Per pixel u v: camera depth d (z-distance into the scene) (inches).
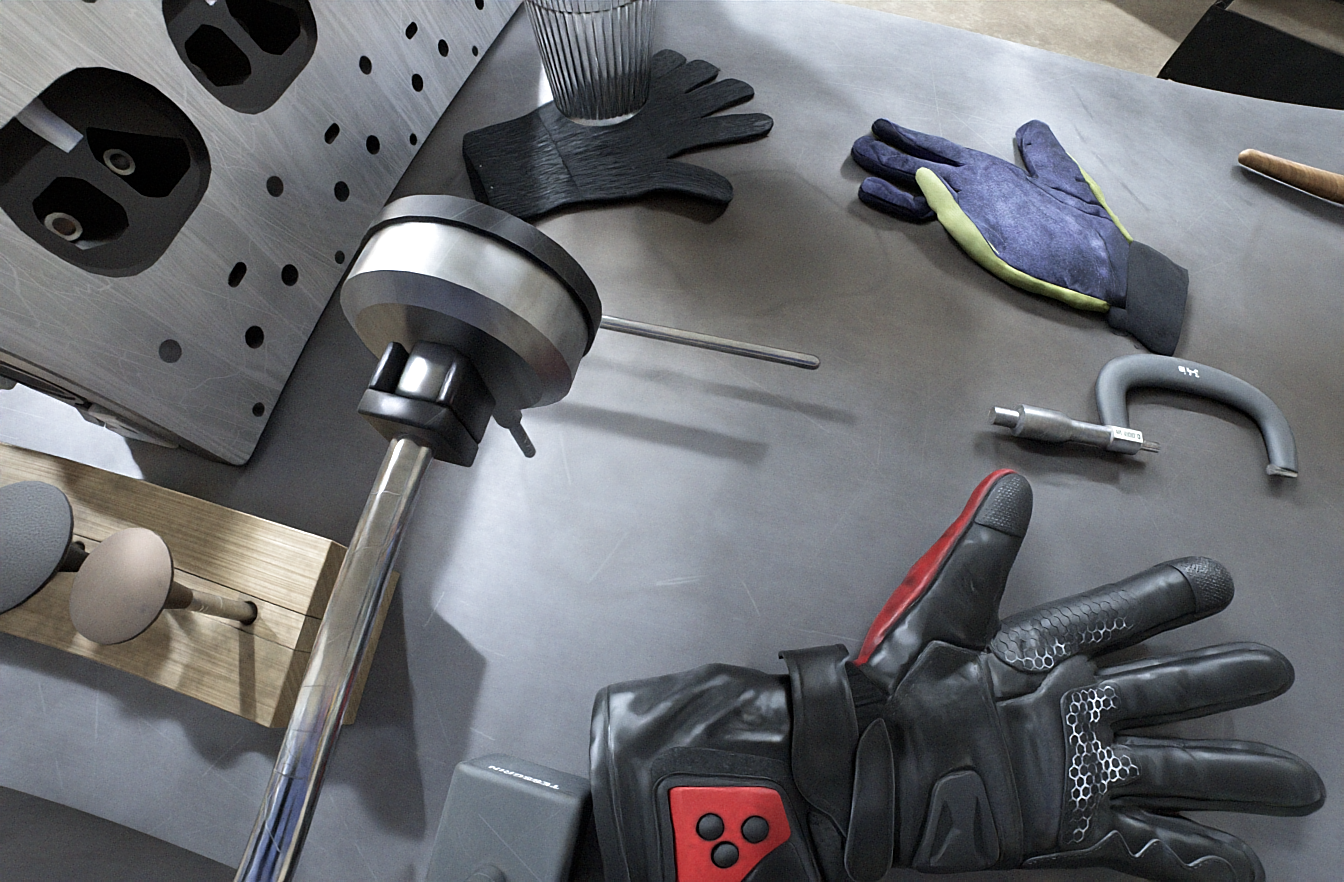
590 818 10.17
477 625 11.47
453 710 10.86
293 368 13.65
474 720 10.80
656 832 8.41
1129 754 9.00
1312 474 12.55
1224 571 9.82
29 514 6.74
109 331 9.21
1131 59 74.36
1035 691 9.30
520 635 11.41
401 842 9.91
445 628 11.44
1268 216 15.80
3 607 6.30
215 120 10.31
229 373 11.71
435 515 12.30
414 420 4.72
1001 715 9.18
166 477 12.59
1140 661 9.86
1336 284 14.80
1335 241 15.43
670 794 8.44
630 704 9.45
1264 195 16.14
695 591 11.74
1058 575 11.75
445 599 11.66
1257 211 15.87
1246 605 11.39
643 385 13.39
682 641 11.39
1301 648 11.02
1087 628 9.79
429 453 5.03
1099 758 8.91
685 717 9.27
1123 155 16.64
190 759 10.32
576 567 11.91
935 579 10.22
